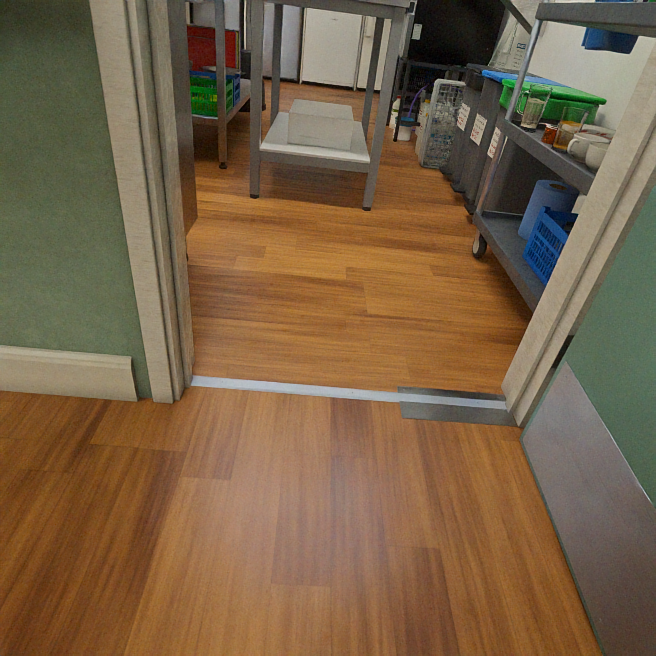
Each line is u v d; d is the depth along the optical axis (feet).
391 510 2.869
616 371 2.443
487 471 3.205
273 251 5.582
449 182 8.805
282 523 2.715
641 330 2.289
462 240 6.539
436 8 9.432
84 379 3.230
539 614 2.448
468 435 3.466
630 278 2.413
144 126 2.270
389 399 3.678
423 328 4.583
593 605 2.398
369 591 2.451
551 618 2.438
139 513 2.661
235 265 5.192
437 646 2.269
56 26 2.021
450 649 2.264
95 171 2.408
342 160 6.595
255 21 5.597
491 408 3.729
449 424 3.537
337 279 5.196
